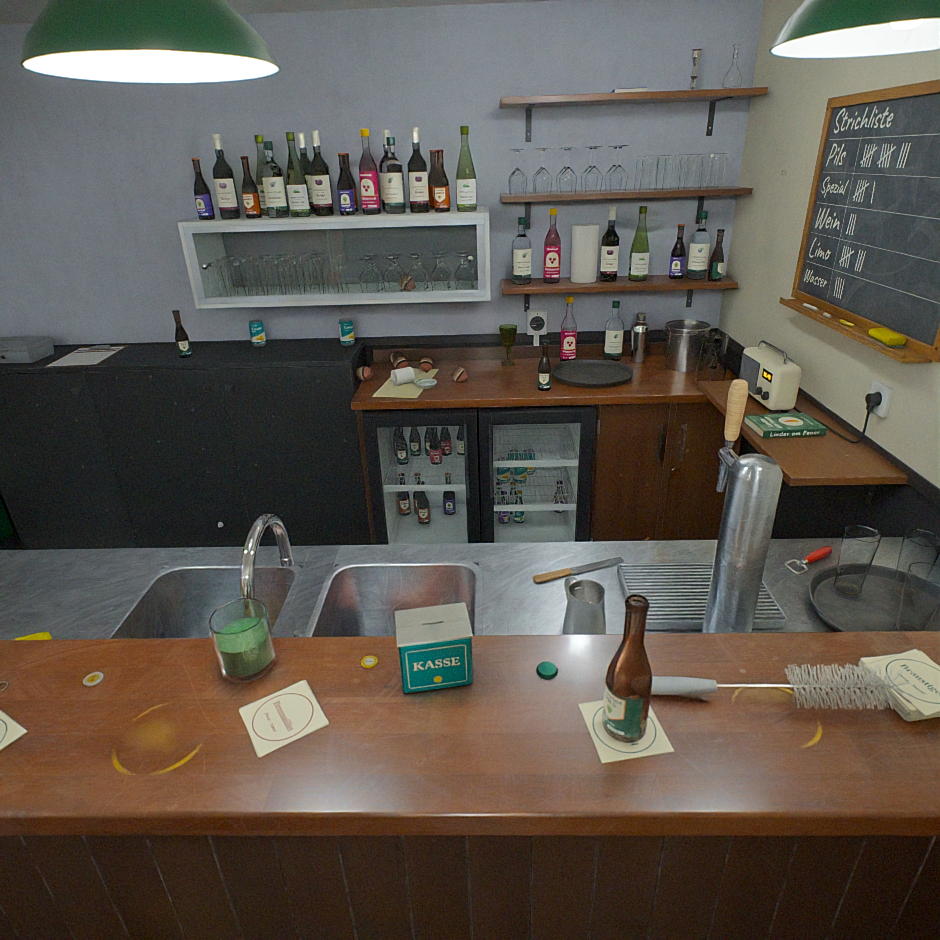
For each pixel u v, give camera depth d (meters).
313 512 2.996
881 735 0.787
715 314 2.897
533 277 2.843
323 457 2.868
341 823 0.719
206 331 2.983
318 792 0.740
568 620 1.222
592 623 1.199
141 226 2.783
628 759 0.767
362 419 2.540
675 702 0.844
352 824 0.719
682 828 0.710
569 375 2.727
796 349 2.187
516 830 0.718
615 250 2.637
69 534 3.080
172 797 0.740
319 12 2.428
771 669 0.892
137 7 0.630
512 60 2.483
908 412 1.611
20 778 0.770
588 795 0.726
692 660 0.913
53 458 2.900
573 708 0.840
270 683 0.898
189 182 2.701
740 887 1.110
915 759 0.755
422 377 2.773
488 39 2.455
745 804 0.710
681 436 2.580
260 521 1.115
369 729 0.820
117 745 0.809
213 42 0.658
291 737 0.810
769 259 2.382
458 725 0.821
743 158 2.603
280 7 2.355
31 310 2.957
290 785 0.749
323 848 1.088
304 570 1.488
